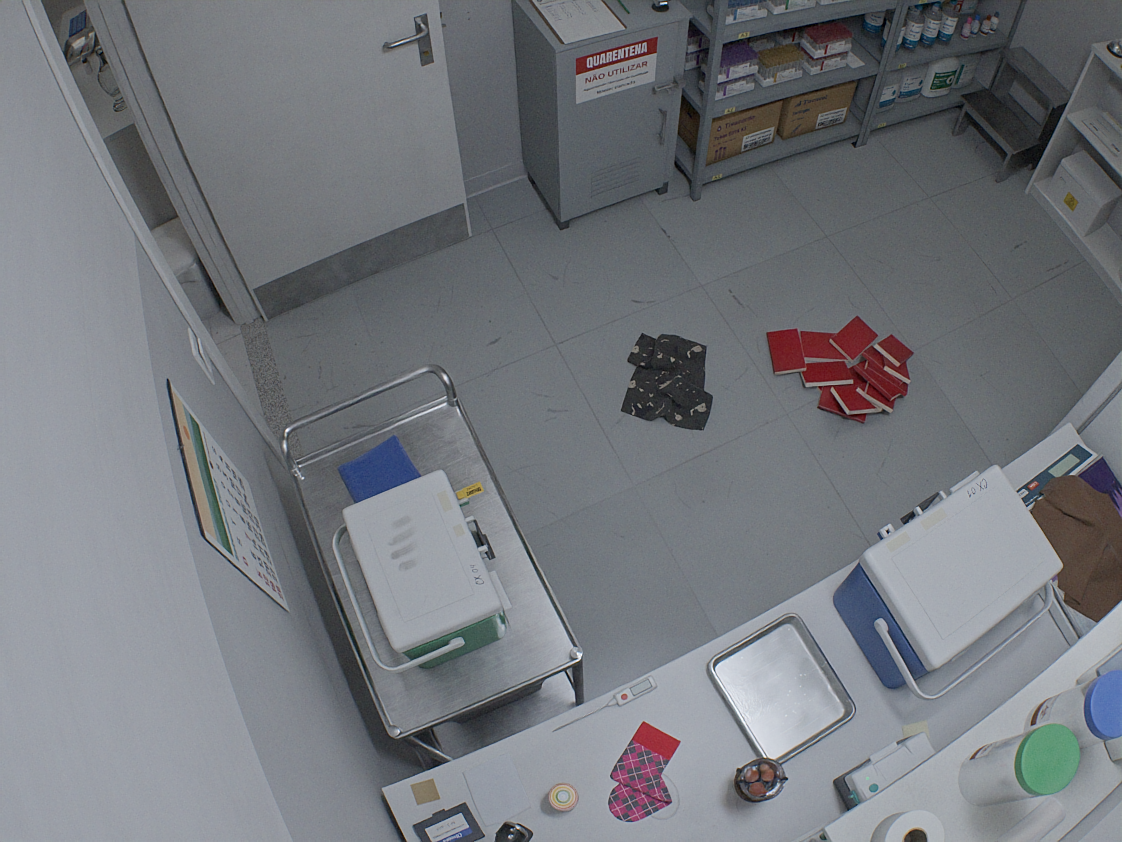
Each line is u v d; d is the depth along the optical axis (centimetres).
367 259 305.9
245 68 212.2
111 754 54.0
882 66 314.4
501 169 332.8
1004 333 308.1
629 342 302.1
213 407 158.3
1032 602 163.0
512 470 276.8
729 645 160.1
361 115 249.9
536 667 164.2
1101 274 323.9
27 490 59.6
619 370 296.3
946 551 141.4
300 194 263.6
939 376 297.4
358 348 299.4
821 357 298.6
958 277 321.3
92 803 46.3
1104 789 93.5
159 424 113.5
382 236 300.1
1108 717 81.5
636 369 296.4
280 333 302.4
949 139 364.0
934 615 135.4
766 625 159.2
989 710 151.3
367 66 235.2
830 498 273.0
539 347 300.5
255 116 228.2
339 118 246.3
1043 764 79.3
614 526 267.7
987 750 91.6
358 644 165.2
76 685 54.0
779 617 160.0
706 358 299.3
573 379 294.2
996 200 345.1
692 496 273.1
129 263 124.9
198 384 151.5
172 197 239.9
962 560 140.5
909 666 140.4
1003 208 342.9
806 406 290.3
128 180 262.8
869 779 133.1
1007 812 93.5
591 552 263.2
